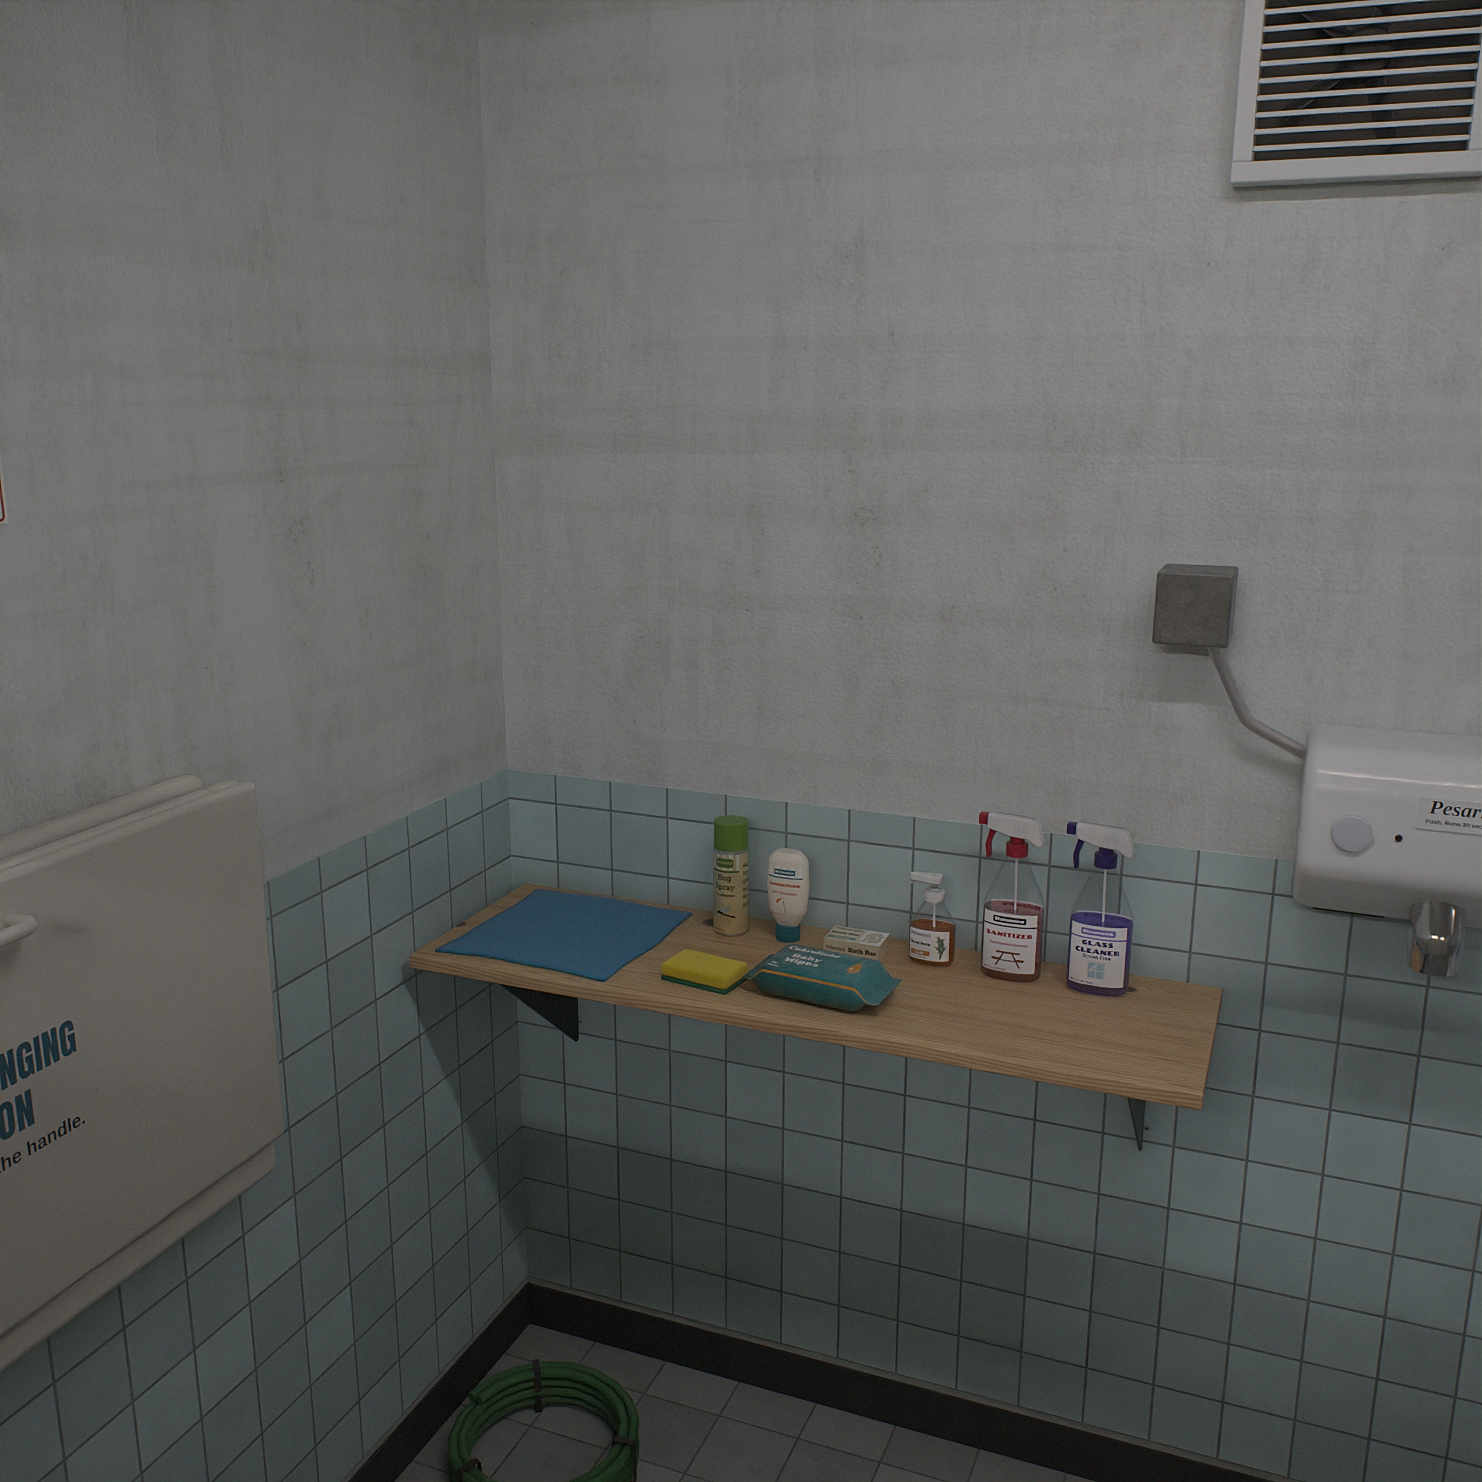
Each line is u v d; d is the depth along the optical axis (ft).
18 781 5.122
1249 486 6.423
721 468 7.359
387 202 6.766
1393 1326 7.035
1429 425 6.098
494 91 7.360
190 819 5.415
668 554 7.583
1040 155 6.439
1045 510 6.788
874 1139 7.902
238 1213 6.434
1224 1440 7.517
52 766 5.256
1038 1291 7.732
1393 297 6.041
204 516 5.851
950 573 7.031
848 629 7.297
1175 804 6.871
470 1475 7.586
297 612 6.443
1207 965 6.977
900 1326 8.115
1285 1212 7.111
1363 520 6.279
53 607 5.193
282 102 6.046
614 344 7.427
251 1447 6.676
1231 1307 7.333
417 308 7.063
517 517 7.877
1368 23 5.715
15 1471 5.388
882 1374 8.250
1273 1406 7.369
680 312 7.252
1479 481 6.075
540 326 7.563
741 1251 8.413
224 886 5.623
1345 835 5.957
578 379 7.550
